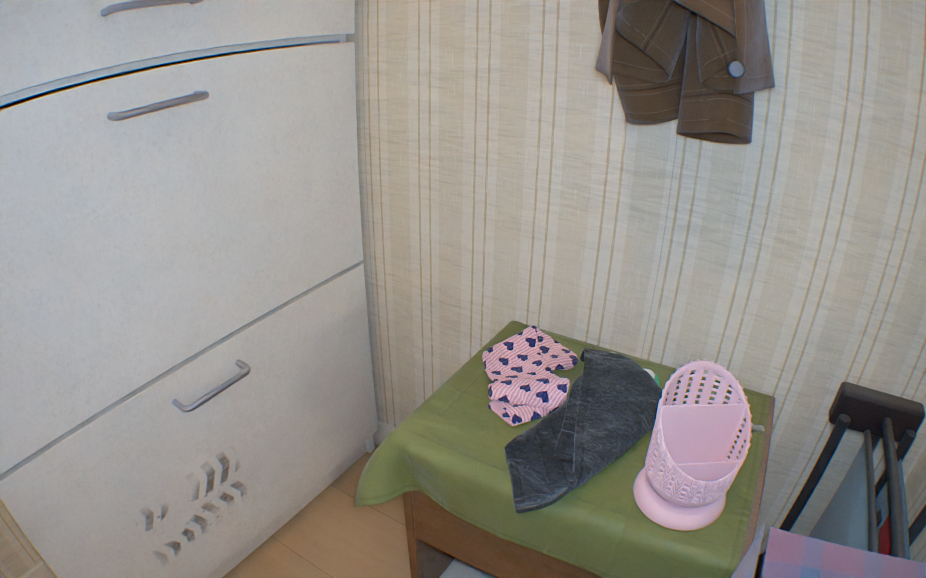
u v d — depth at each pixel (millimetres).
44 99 426
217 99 640
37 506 495
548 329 894
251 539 934
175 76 572
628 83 610
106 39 470
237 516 849
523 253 863
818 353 658
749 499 522
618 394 654
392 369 1137
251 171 729
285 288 850
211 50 624
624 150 712
